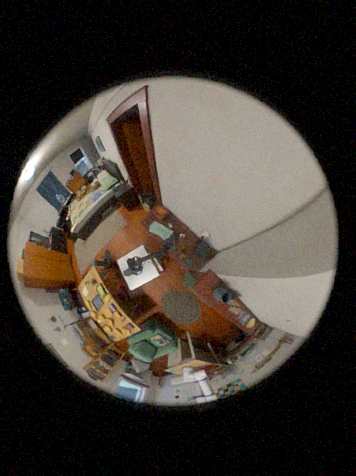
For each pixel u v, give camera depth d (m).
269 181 0.153
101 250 1.775
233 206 0.420
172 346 0.713
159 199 1.109
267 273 0.172
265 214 0.269
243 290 0.357
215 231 0.739
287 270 0.093
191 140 0.254
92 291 0.829
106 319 0.659
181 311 1.391
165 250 0.768
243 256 0.406
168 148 0.382
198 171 0.416
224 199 0.438
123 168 1.168
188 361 0.412
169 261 1.716
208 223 0.742
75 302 1.106
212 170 0.347
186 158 0.385
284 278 0.092
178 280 1.600
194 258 0.986
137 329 0.703
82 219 1.459
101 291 0.820
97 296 0.811
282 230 0.182
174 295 1.503
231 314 0.450
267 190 0.189
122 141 0.566
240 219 0.437
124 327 0.683
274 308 0.145
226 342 0.952
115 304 0.806
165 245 0.879
